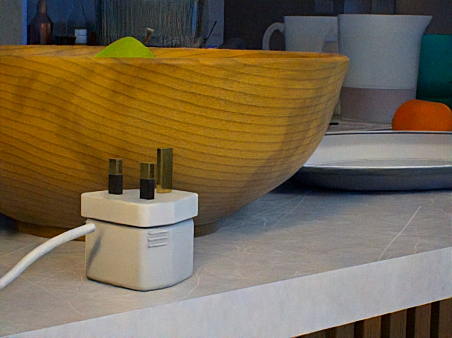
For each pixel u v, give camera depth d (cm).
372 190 96.9
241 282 61.8
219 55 88.7
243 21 525.7
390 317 122.0
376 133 119.7
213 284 61.2
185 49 89.9
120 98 64.1
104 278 60.6
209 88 65.0
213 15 510.7
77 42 468.0
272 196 93.1
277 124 68.5
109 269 60.3
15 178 67.7
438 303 128.0
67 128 64.8
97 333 54.0
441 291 72.9
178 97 64.6
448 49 184.2
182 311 57.6
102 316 54.1
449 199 93.4
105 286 60.3
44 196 68.5
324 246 72.4
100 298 57.6
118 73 63.5
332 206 88.5
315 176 96.5
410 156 115.7
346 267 66.2
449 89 188.3
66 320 53.3
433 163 111.9
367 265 67.4
